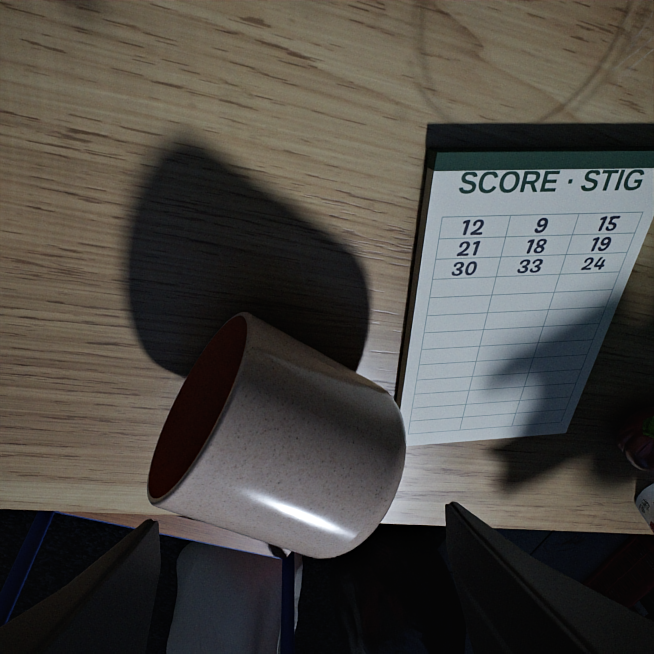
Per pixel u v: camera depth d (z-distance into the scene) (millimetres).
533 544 1672
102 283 187
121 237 178
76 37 143
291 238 186
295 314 205
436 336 211
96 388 213
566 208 185
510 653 77
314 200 179
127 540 94
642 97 173
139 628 92
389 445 170
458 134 172
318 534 163
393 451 170
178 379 216
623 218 190
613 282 207
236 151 166
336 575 1422
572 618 64
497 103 168
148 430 230
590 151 173
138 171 166
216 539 726
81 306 191
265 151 167
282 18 147
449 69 160
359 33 151
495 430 249
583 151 172
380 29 152
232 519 155
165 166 166
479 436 250
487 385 231
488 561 84
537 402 242
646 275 217
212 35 147
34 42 142
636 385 255
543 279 201
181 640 1134
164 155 164
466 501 293
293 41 150
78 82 149
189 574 1231
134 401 220
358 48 154
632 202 187
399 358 225
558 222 188
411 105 165
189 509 152
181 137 162
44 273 181
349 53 154
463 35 155
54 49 144
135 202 171
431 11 151
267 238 185
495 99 167
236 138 164
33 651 62
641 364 247
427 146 173
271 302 200
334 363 182
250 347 151
